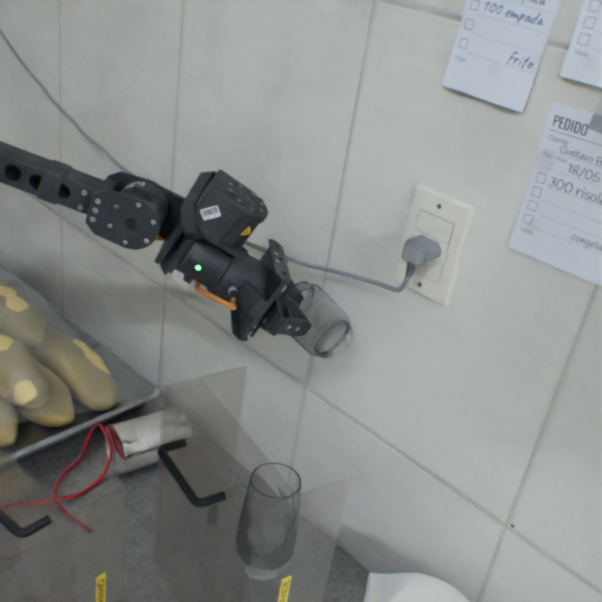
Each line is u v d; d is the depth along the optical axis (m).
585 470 0.774
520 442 0.821
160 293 1.248
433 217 0.815
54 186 0.797
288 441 1.109
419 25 0.776
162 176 1.160
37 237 1.513
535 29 0.690
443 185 0.806
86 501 1.058
